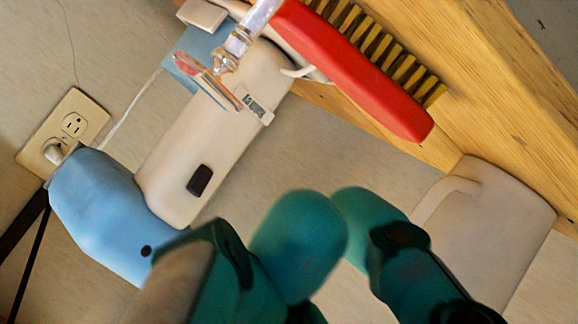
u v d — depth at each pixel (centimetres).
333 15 47.5
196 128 65.9
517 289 73.7
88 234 63.3
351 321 83.4
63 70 96.3
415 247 21.4
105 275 105.2
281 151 106.6
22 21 92.7
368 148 96.2
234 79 66.5
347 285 86.4
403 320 20.0
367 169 94.3
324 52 46.2
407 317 19.8
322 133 103.3
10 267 98.6
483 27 39.2
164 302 15.2
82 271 103.4
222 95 41.1
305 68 64.8
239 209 105.3
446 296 19.5
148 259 65.3
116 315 107.3
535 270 73.7
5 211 96.7
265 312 19.3
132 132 102.5
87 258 103.4
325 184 97.4
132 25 99.3
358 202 23.2
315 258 19.2
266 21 41.8
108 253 63.7
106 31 97.8
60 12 94.6
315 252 19.1
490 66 41.6
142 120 102.9
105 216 63.3
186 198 65.8
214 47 78.3
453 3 38.0
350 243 22.7
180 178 65.2
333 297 86.7
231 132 66.5
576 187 49.9
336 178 96.8
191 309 15.1
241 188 107.6
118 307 107.2
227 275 17.2
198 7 73.7
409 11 42.7
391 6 44.0
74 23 95.7
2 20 91.6
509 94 43.4
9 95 93.8
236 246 18.6
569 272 71.6
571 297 70.2
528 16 45.5
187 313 14.9
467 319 18.6
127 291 107.3
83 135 98.8
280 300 19.8
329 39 46.2
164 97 103.7
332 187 96.3
